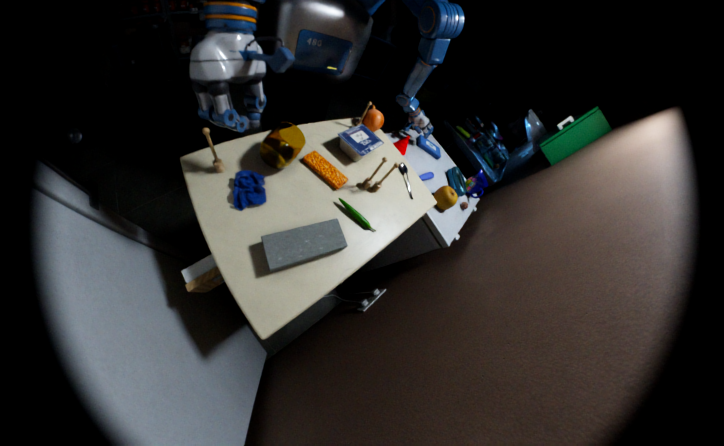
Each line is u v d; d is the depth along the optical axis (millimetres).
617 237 158
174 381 178
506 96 2730
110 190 628
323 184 393
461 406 163
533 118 1022
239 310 878
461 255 634
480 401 153
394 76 3734
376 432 188
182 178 953
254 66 150
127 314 161
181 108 1088
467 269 511
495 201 898
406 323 467
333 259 338
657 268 76
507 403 128
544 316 191
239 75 141
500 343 215
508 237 483
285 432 251
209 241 244
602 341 95
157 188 835
